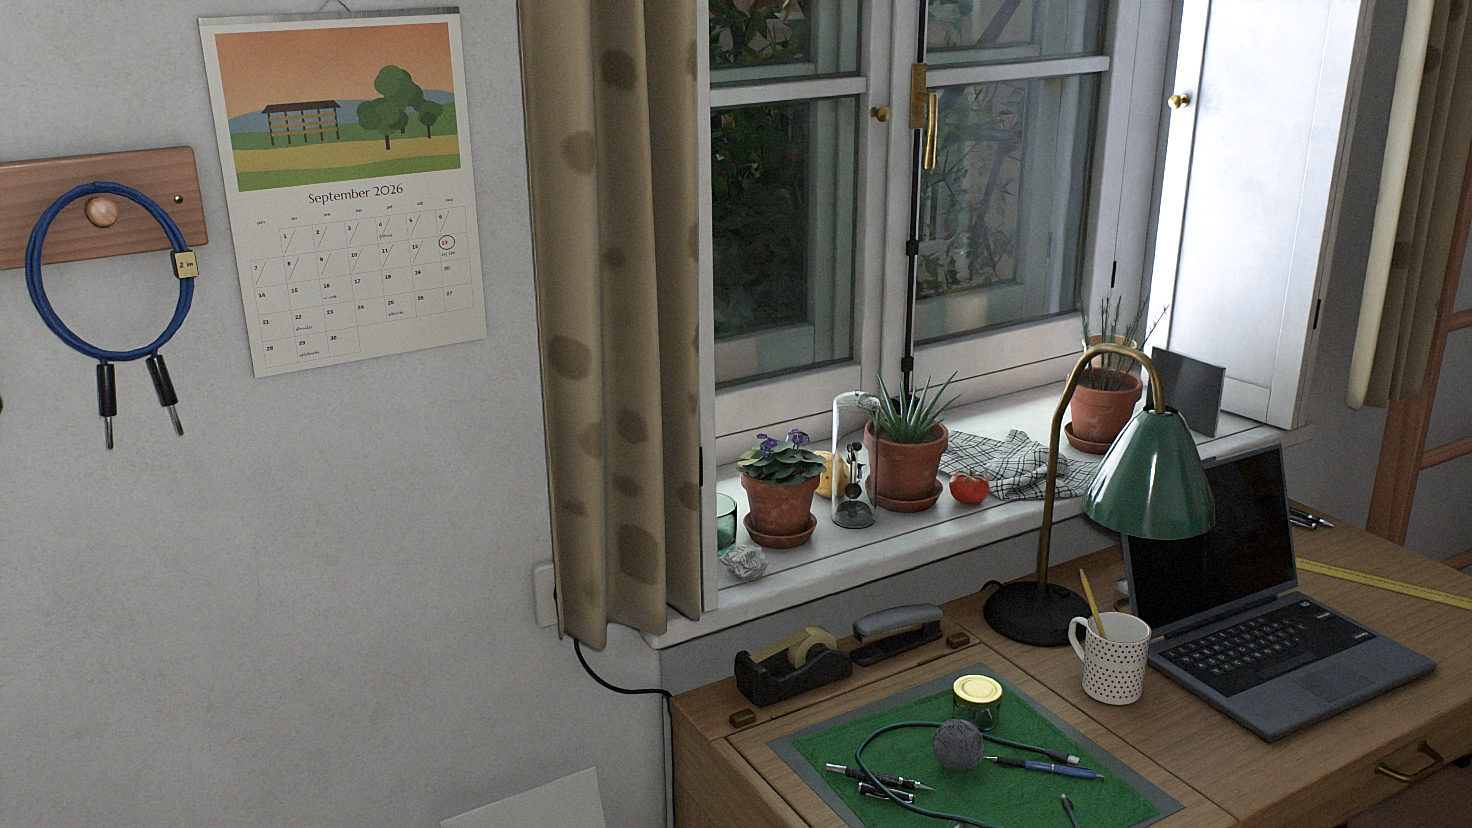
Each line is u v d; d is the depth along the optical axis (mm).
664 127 1240
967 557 2127
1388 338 1994
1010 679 1668
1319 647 1703
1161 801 1436
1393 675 1639
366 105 1210
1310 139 1948
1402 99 1867
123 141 1116
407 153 1245
